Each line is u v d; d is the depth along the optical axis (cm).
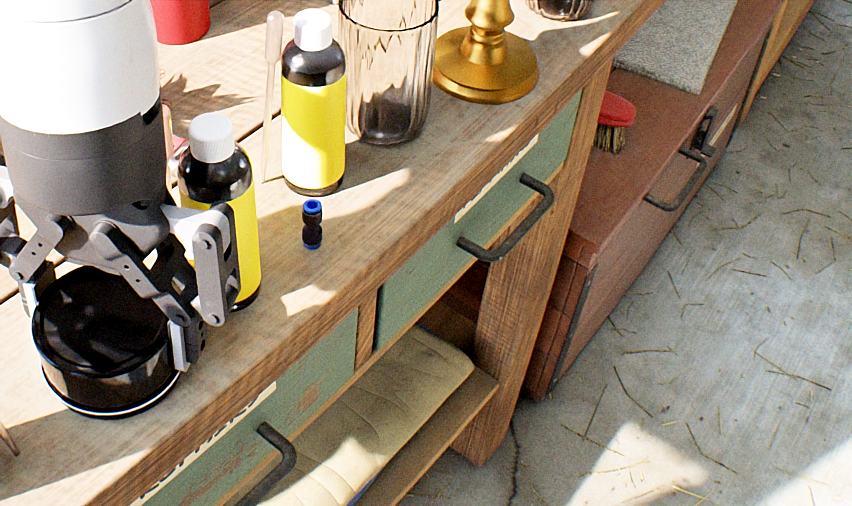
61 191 36.7
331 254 52.2
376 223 54.1
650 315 144.2
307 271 51.2
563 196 90.2
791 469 117.6
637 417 128.1
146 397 43.1
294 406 60.4
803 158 172.9
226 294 41.6
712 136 147.5
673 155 118.5
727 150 176.9
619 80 131.6
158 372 42.9
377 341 67.5
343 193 56.4
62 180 36.4
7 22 33.7
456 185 56.6
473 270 126.7
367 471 94.6
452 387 103.6
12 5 33.1
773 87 193.2
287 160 55.5
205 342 44.3
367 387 104.7
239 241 45.7
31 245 42.1
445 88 64.2
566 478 120.9
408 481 99.7
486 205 72.3
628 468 121.1
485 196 71.2
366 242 52.8
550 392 133.6
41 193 37.1
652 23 142.0
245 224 45.4
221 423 46.1
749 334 138.6
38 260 42.5
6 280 51.4
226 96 65.2
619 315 144.9
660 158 116.8
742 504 114.2
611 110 115.7
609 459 122.7
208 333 47.8
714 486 117.0
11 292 50.8
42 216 41.7
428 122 61.7
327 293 49.8
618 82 131.2
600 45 68.4
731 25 142.1
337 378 64.0
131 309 44.4
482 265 124.8
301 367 58.3
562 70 65.7
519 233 70.5
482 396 108.8
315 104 51.6
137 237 40.1
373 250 52.3
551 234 93.0
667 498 116.5
